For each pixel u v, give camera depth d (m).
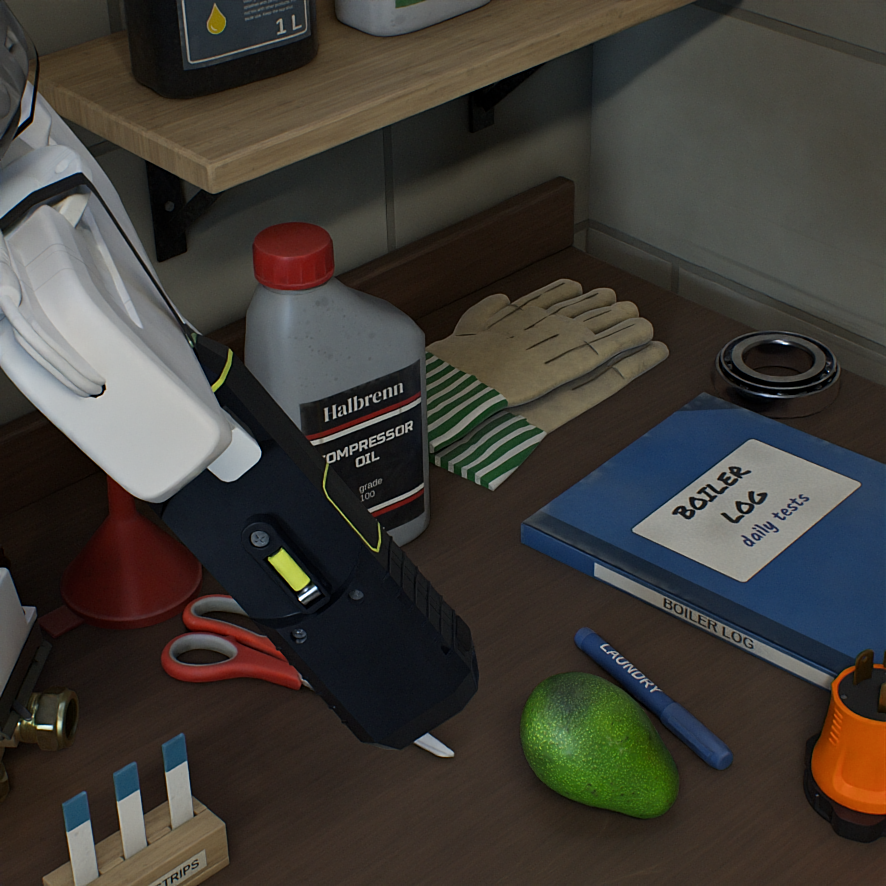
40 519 1.323
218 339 1.403
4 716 1.019
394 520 1.269
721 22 1.479
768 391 1.404
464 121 1.518
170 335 0.636
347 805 1.088
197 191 1.357
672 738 1.129
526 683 1.171
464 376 1.423
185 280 1.381
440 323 1.536
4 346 0.580
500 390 1.406
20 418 1.319
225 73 1.165
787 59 1.446
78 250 0.607
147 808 1.090
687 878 1.038
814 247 1.497
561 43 1.254
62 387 0.580
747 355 1.450
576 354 1.446
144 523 1.231
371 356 1.195
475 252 1.556
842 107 1.426
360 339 1.185
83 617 1.227
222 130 1.127
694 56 1.512
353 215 1.473
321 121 1.137
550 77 1.568
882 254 1.451
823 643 1.173
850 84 1.412
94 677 1.184
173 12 1.132
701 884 1.034
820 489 1.307
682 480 1.319
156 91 1.165
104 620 1.220
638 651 1.194
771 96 1.471
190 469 0.604
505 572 1.263
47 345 0.563
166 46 1.143
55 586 1.261
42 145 0.673
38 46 1.223
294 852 1.059
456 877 1.041
